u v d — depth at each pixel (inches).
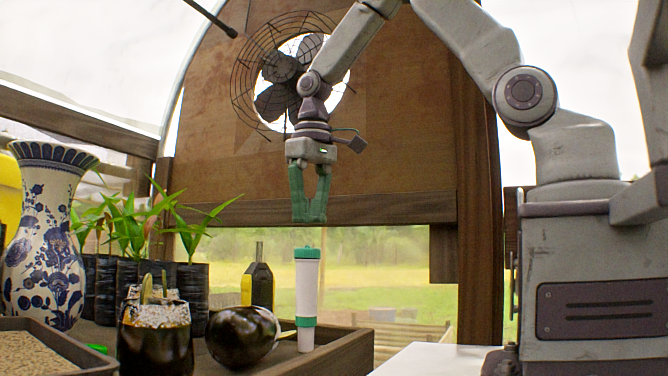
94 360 10.75
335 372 19.23
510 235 29.44
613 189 12.33
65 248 18.32
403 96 33.71
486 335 27.10
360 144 22.89
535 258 11.92
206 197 41.52
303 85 23.83
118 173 42.87
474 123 30.09
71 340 11.86
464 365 20.45
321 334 25.94
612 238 10.80
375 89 34.97
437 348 25.01
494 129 31.26
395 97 34.02
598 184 12.46
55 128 33.13
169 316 13.52
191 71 46.49
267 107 40.01
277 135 38.72
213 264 1008.22
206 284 26.65
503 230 29.81
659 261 9.90
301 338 23.02
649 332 9.58
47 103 32.04
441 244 31.59
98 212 30.05
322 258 276.11
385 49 35.22
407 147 32.83
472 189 29.39
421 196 31.18
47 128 32.24
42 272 16.35
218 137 42.21
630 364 9.87
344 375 20.29
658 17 5.22
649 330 9.59
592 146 13.16
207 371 18.15
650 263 10.04
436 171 31.46
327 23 38.58
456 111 30.86
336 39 23.20
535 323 11.54
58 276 17.10
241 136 40.75
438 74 32.65
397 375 19.07
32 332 13.60
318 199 24.74
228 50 44.16
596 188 12.46
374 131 34.34
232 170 40.50
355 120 35.31
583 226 11.32
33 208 17.37
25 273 15.73
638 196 7.79
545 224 11.93
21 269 15.73
